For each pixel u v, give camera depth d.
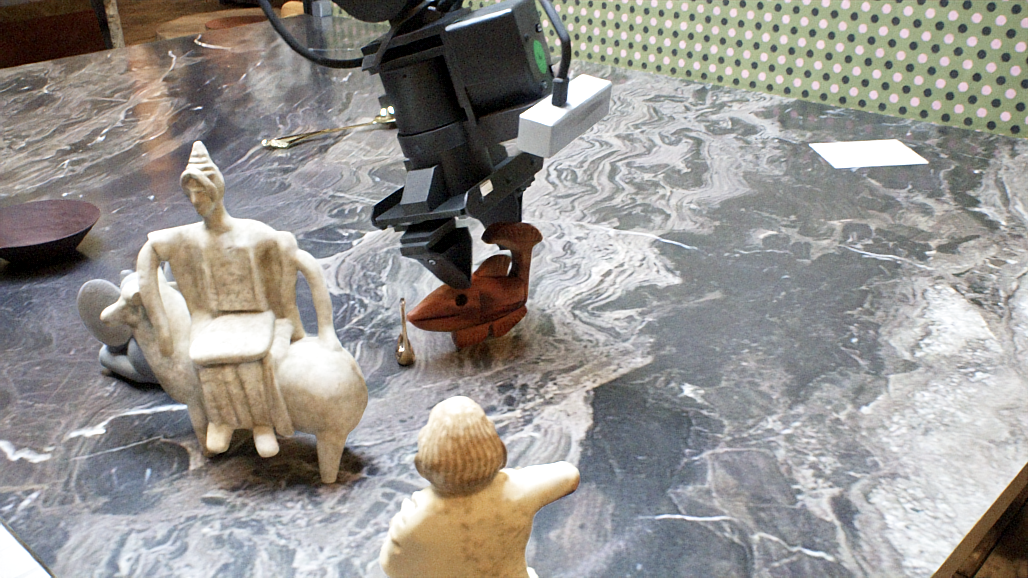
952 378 0.715
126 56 1.744
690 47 1.473
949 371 0.723
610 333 0.789
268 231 0.604
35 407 0.714
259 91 1.504
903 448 0.640
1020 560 1.666
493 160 0.759
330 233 0.992
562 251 0.936
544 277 0.886
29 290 0.891
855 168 1.120
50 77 1.617
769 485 0.610
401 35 0.671
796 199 1.039
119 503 0.612
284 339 0.610
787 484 0.610
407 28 0.705
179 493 0.619
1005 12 1.162
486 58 0.661
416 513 0.388
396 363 0.756
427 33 0.665
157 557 0.566
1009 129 1.202
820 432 0.659
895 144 1.189
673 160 1.163
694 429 0.666
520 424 0.677
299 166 1.182
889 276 0.868
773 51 1.382
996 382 0.708
